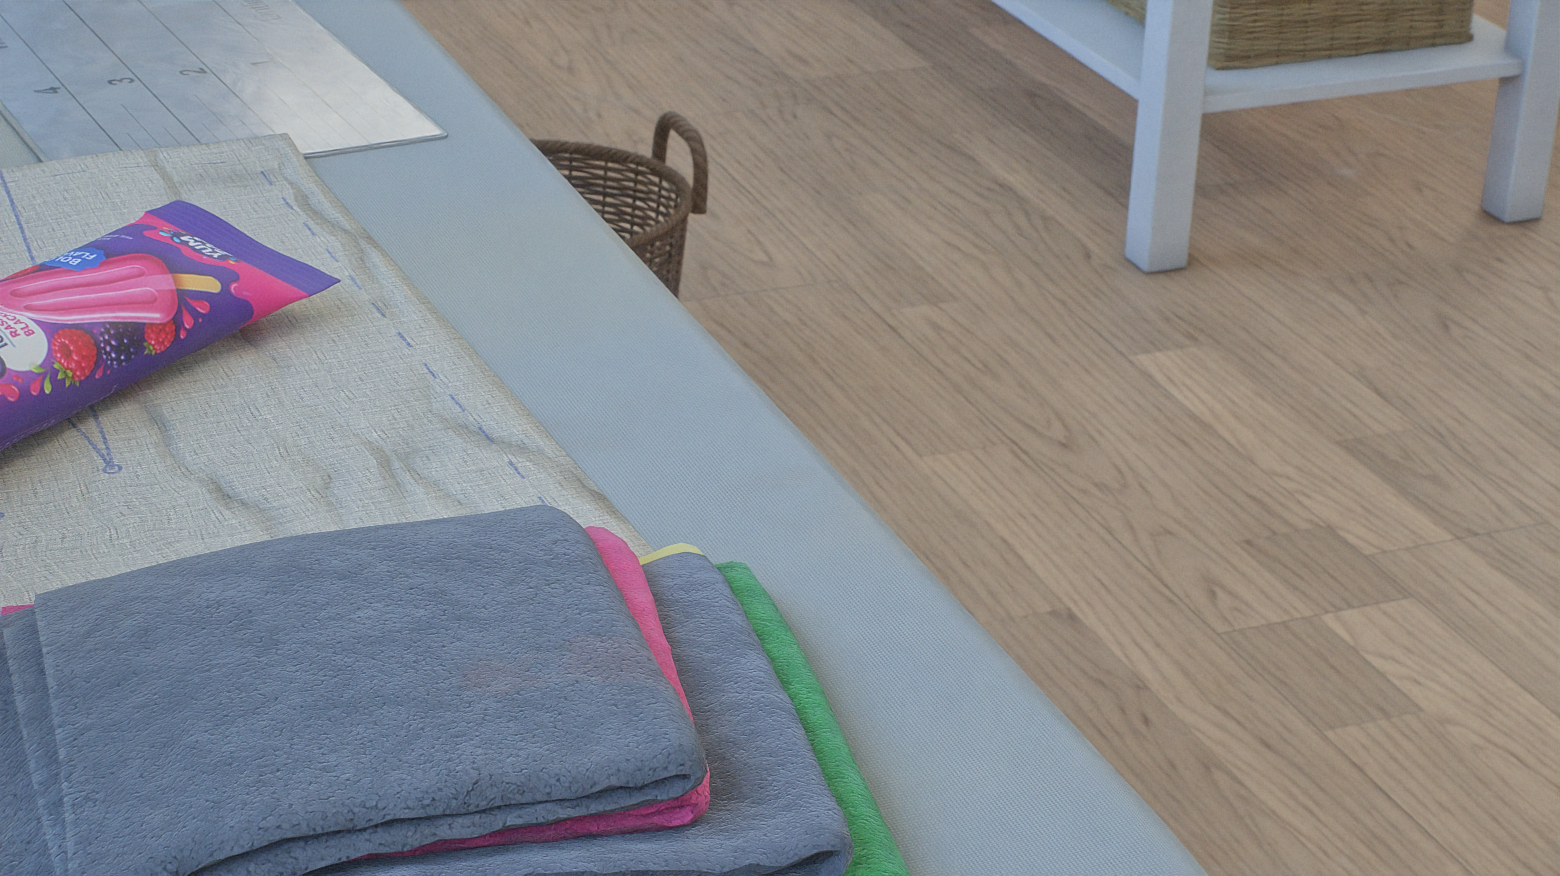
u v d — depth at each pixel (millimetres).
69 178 933
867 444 2826
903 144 3535
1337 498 2757
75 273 795
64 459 768
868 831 604
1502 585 2619
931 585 728
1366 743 2380
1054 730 668
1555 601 2596
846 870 593
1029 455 2816
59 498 749
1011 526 2688
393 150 971
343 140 973
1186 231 3205
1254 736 2384
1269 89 3182
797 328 3057
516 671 613
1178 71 3115
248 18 1078
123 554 725
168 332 796
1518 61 3291
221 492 755
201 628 632
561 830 588
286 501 752
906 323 3077
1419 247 3300
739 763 617
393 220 918
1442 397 2958
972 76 3754
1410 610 2574
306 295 834
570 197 943
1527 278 3232
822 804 598
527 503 755
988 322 3085
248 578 648
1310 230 3335
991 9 3993
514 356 833
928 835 629
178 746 593
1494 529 2712
